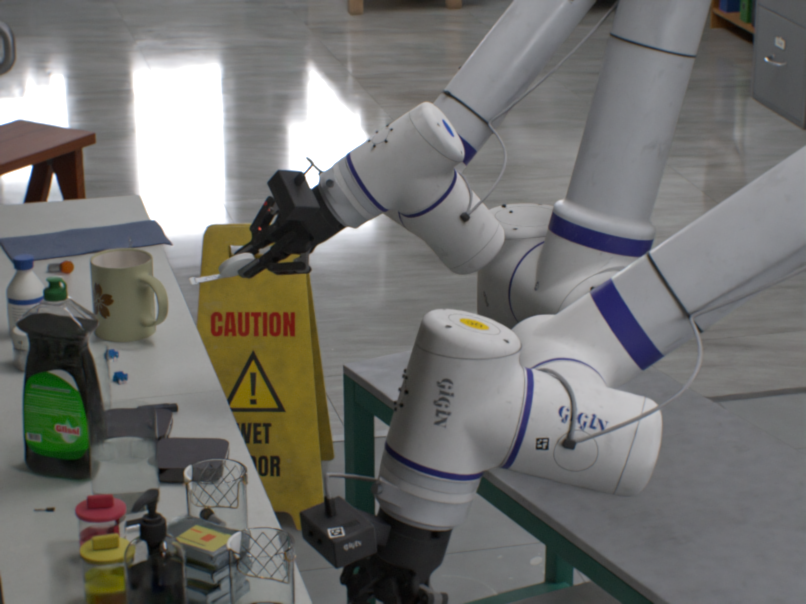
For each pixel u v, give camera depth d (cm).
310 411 420.8
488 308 320.1
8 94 765.8
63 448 268.1
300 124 724.7
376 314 543.7
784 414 480.1
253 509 260.7
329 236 289.5
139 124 725.1
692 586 264.8
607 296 206.1
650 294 204.1
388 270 577.0
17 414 289.7
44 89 772.8
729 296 204.1
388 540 196.1
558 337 206.4
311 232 287.9
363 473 341.7
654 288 204.1
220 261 418.5
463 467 192.7
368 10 905.0
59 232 366.5
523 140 704.3
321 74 794.1
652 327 204.3
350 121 728.3
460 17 891.0
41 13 900.5
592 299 207.1
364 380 331.3
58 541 252.4
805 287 563.0
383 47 837.2
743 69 800.3
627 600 269.8
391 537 195.8
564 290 299.2
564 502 288.3
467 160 303.8
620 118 295.6
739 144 699.0
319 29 869.1
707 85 776.4
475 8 908.5
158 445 273.7
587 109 743.3
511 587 400.1
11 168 450.3
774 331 531.2
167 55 824.7
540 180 659.4
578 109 743.4
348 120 729.6
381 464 196.4
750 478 295.6
